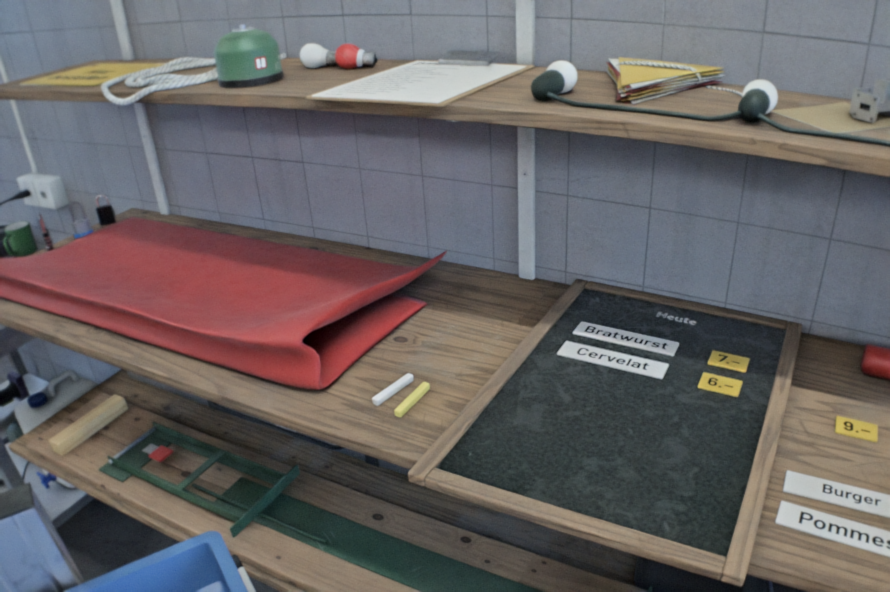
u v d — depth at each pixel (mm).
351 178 1424
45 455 1527
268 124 1444
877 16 875
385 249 1484
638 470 873
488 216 1330
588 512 814
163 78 1138
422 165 1334
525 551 1286
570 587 1212
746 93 793
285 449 1586
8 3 1608
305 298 1265
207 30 1382
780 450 911
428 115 911
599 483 855
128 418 1644
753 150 754
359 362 1113
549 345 1126
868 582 719
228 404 1045
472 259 1399
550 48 1106
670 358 1087
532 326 1197
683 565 744
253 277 1370
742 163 1070
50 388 1947
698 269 1199
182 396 1764
